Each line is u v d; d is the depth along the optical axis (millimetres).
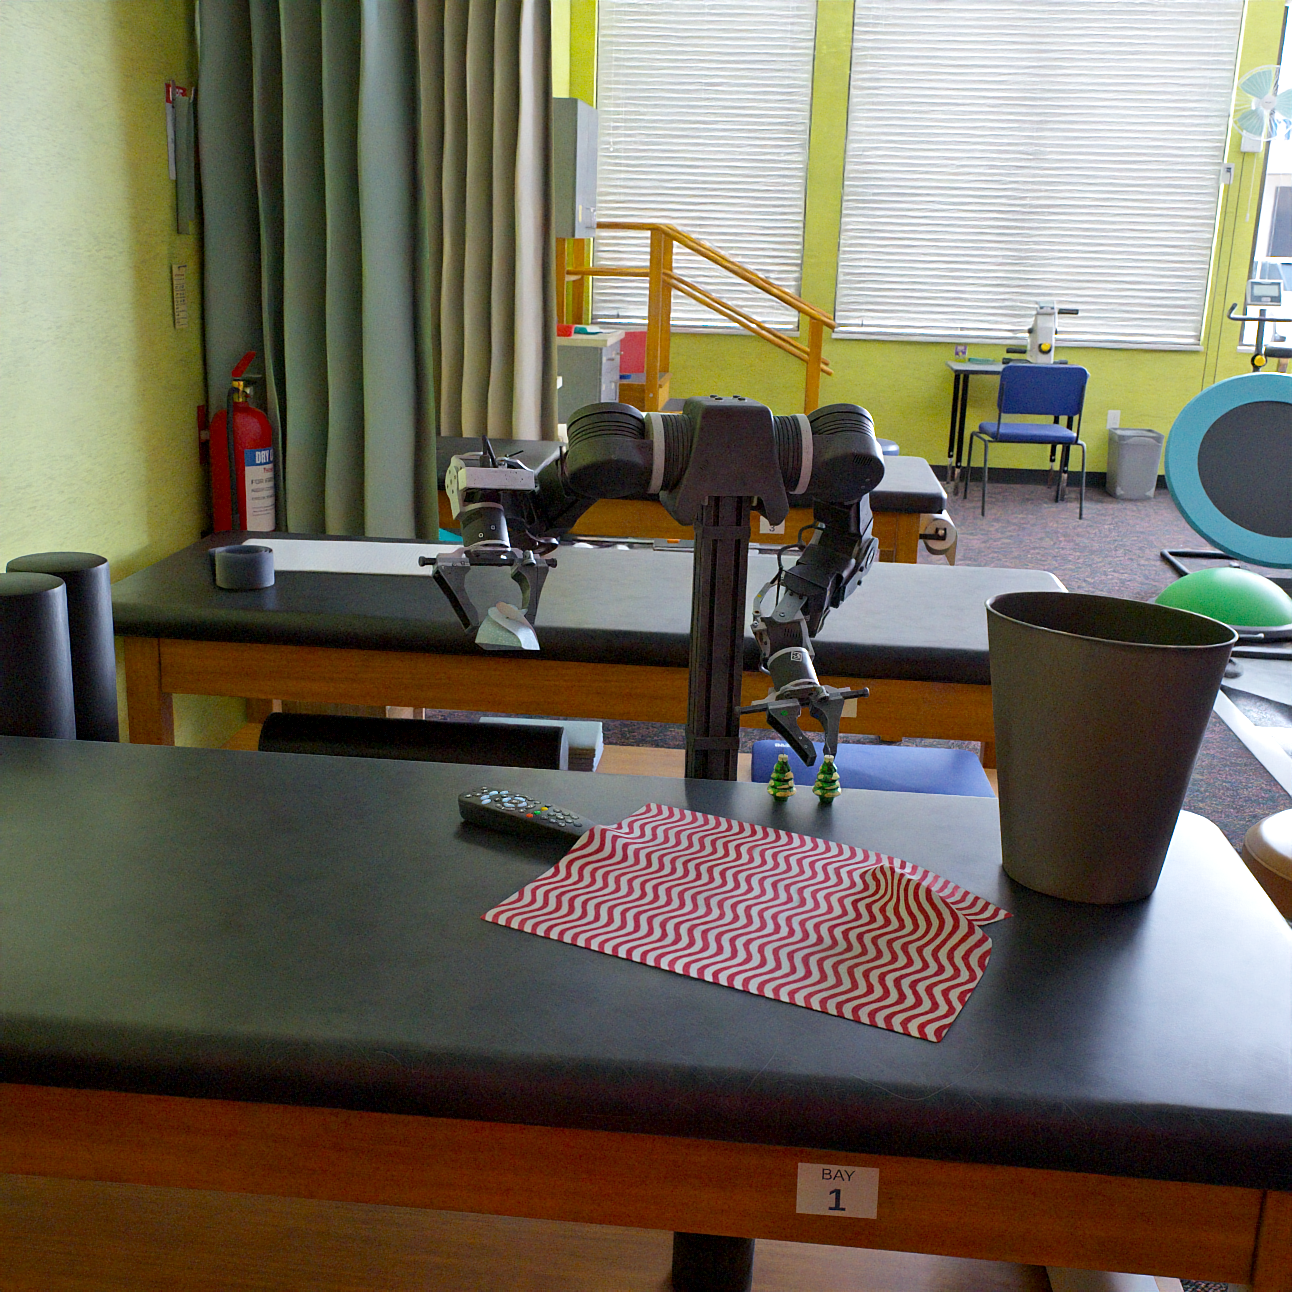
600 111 9207
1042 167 9041
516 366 5570
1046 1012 1411
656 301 8539
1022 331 9292
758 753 3220
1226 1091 1294
